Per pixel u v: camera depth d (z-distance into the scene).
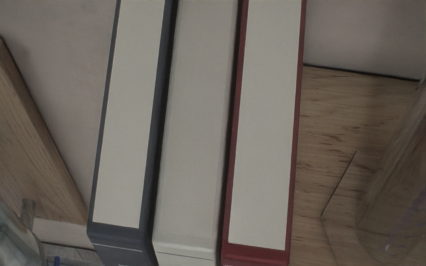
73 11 0.633
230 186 0.392
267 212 0.388
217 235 0.408
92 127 0.860
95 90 0.769
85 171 1.002
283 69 0.406
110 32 0.657
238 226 0.386
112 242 0.400
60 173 0.954
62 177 0.966
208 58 0.429
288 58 0.407
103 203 0.400
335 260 0.614
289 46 0.409
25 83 0.777
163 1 0.427
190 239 0.406
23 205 1.068
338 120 0.642
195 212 0.409
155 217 0.409
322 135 0.639
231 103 0.475
